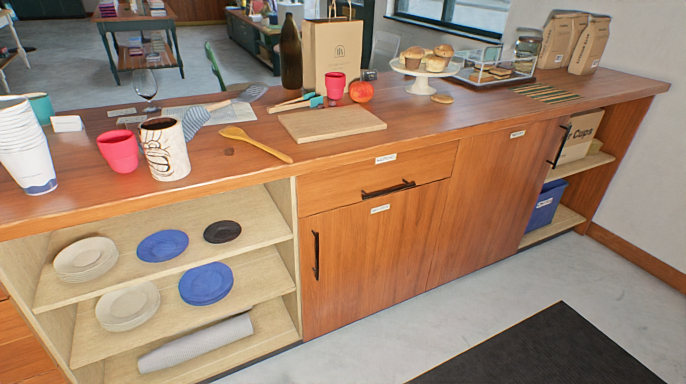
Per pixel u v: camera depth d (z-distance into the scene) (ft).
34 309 2.860
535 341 5.050
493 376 4.607
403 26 10.673
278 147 3.314
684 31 5.141
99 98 13.200
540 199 6.083
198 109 3.875
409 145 3.563
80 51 19.444
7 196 2.567
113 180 2.776
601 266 6.349
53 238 3.566
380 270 4.572
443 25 9.609
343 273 4.264
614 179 6.410
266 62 16.835
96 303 3.871
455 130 3.758
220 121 3.806
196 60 18.270
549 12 6.776
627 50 5.805
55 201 2.527
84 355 3.368
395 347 4.943
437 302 5.609
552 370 4.694
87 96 13.358
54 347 3.090
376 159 3.589
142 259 3.269
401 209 4.155
